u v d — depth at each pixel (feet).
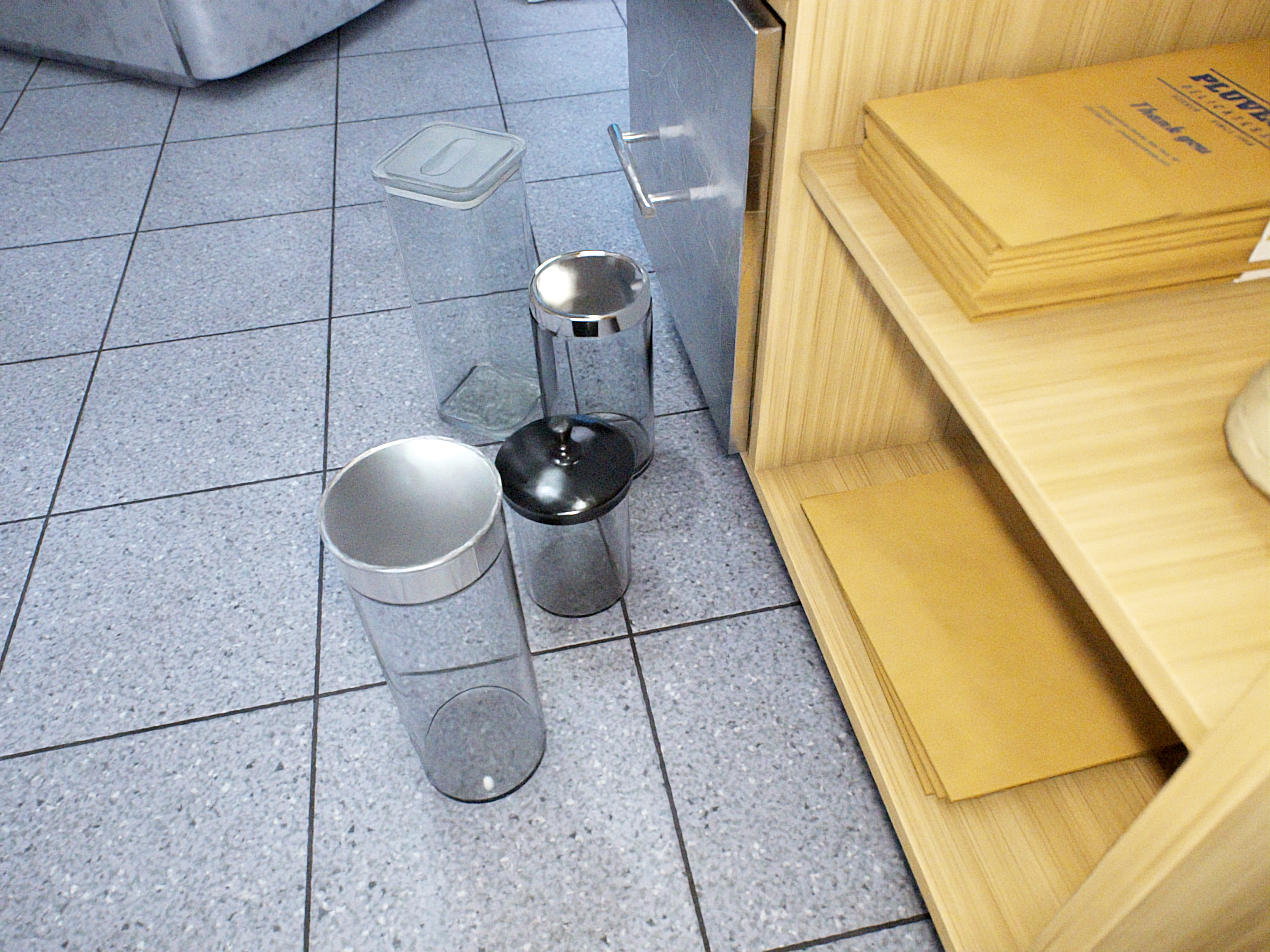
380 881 2.174
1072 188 1.424
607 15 5.860
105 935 2.114
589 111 4.935
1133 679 1.999
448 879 2.172
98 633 2.690
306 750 2.411
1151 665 1.047
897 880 2.139
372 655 2.606
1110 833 1.816
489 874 2.176
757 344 2.374
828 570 2.281
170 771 2.384
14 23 5.389
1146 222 1.360
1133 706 1.944
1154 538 1.147
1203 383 1.341
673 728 2.421
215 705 2.513
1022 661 2.029
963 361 1.393
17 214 4.357
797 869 2.162
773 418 2.389
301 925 2.113
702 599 2.704
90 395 3.432
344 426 3.272
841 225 1.715
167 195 4.444
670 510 2.949
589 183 4.407
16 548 2.925
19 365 3.568
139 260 4.056
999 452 1.293
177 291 3.884
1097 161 1.473
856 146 1.867
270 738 2.439
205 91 5.246
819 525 2.319
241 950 2.081
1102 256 1.408
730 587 2.731
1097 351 1.399
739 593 2.715
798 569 2.286
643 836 2.227
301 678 2.562
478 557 1.685
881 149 1.664
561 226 4.149
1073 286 1.441
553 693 2.504
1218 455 1.241
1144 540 1.145
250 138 4.832
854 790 2.290
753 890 2.133
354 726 2.455
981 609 2.127
